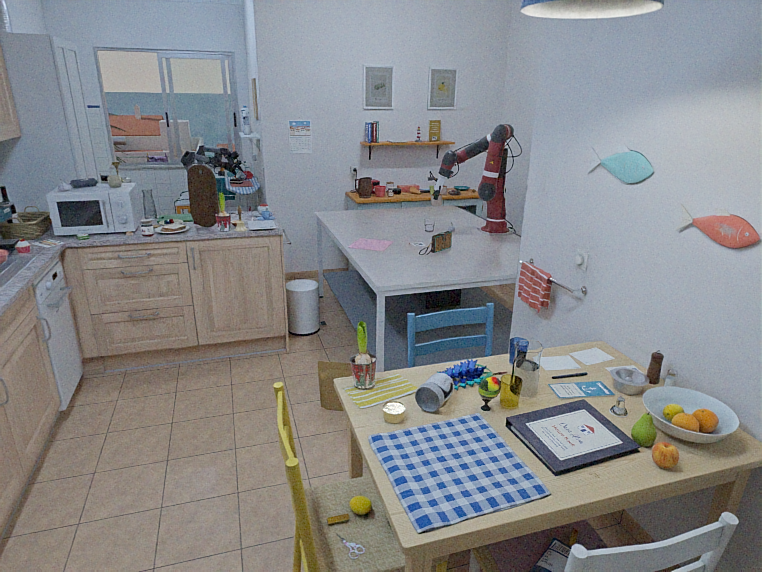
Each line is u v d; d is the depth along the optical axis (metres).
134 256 3.094
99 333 3.233
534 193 2.662
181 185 5.949
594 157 2.185
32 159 3.319
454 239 3.660
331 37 4.491
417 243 3.545
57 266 2.884
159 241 3.133
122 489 2.402
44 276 2.689
